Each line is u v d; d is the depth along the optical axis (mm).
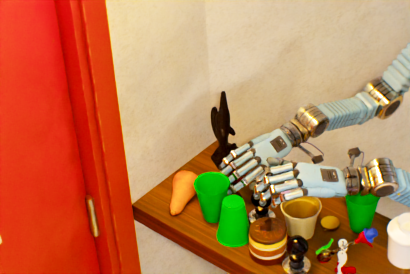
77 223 2125
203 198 2089
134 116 2100
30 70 1782
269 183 1938
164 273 2462
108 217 2165
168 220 2162
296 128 2224
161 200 2222
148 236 2333
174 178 2203
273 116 2500
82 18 1834
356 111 2339
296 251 1950
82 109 1968
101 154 2054
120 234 2208
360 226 2071
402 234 1954
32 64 1786
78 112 1986
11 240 1818
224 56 2273
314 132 2244
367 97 2399
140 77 2063
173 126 2237
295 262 1981
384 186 1949
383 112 2410
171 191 2247
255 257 2024
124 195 2161
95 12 1845
